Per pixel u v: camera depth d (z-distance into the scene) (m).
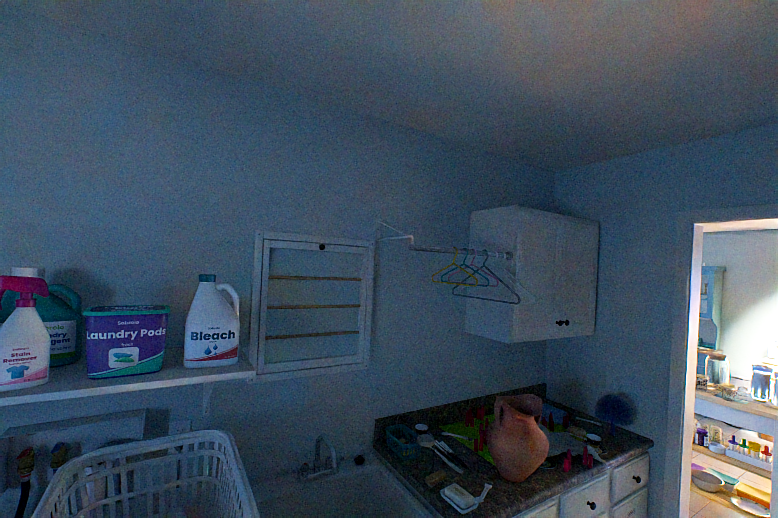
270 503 1.288
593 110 1.441
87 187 1.089
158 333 0.952
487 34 1.010
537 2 0.881
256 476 1.377
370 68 1.215
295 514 1.333
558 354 2.259
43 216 1.038
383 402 1.675
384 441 1.639
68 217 1.068
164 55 1.184
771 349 3.903
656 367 1.797
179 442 1.000
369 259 1.576
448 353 1.882
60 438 1.068
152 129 1.172
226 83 1.285
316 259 1.475
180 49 1.160
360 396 1.610
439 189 1.820
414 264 1.749
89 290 1.098
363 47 1.099
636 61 1.100
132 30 1.073
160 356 0.963
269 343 1.384
